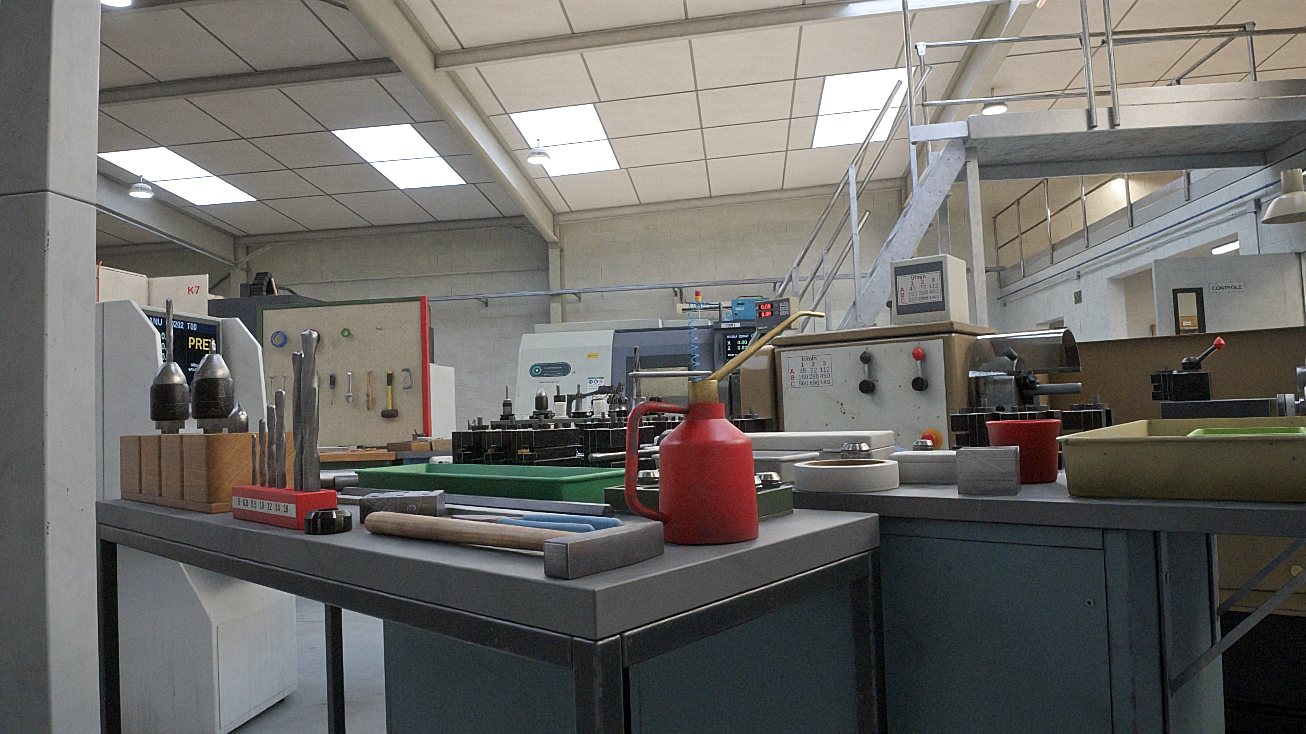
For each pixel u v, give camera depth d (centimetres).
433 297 1432.9
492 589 53.5
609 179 1290.6
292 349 577.5
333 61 892.3
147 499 107.3
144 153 1116.0
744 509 61.6
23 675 139.9
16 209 144.7
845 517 72.3
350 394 564.6
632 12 833.0
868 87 1033.9
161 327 294.0
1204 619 89.1
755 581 59.1
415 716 127.5
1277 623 218.5
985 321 577.1
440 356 1485.8
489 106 1016.7
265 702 295.1
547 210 1391.7
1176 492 63.5
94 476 152.4
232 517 88.7
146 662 270.5
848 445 91.4
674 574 52.6
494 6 804.8
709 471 61.0
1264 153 652.0
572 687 104.0
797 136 1172.0
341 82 940.0
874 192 1410.6
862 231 1409.8
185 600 269.9
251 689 286.7
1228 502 60.6
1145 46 963.4
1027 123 559.2
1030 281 1228.1
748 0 824.8
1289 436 58.3
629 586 49.4
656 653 50.8
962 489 73.9
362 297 1509.1
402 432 564.9
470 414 1473.8
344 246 1518.4
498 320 1476.7
